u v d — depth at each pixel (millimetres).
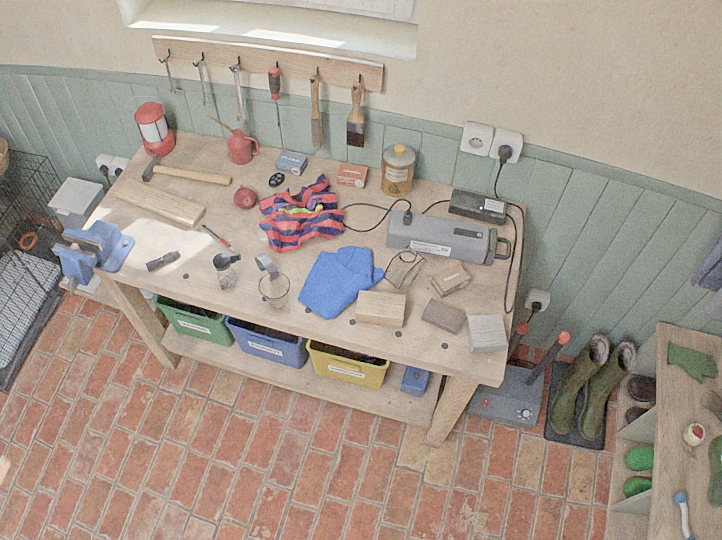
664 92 1118
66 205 1968
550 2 1041
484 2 1093
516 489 1896
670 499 1426
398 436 2020
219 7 1459
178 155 1655
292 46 1346
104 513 1782
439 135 1456
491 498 1876
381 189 1573
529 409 2001
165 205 1504
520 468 1943
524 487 1900
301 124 1570
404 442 2006
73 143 1974
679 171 1287
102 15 1390
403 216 1390
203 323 1814
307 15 1422
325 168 1624
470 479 1921
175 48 1413
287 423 2042
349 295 1324
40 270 2354
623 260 1636
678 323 1811
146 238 1458
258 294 1360
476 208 1485
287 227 1436
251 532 1786
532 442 2005
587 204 1492
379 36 1359
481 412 2022
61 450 1911
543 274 1823
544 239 1675
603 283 1763
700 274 1370
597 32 1061
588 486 1892
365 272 1383
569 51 1127
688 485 1448
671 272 1604
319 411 2075
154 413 2037
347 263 1402
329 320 1321
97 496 1817
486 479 1920
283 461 1951
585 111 1247
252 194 1486
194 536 1763
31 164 2208
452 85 1312
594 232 1577
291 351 1772
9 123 1978
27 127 1967
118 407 2042
